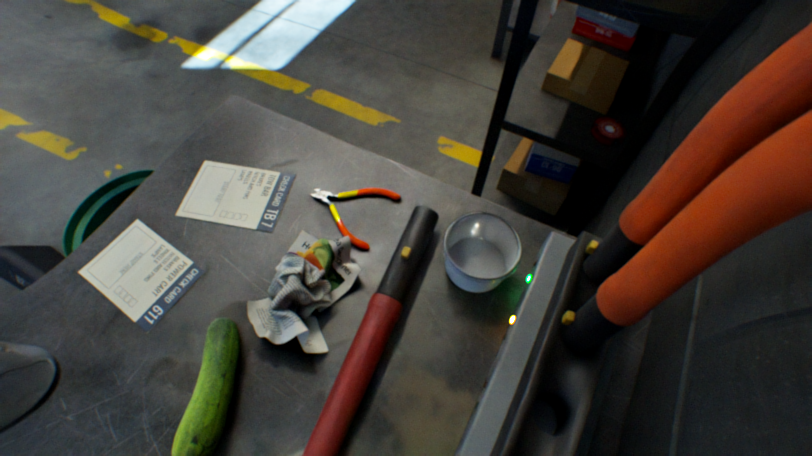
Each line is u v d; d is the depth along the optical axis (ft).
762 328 1.117
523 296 1.656
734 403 1.072
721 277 1.364
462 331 1.716
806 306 1.030
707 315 1.345
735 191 0.661
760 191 0.631
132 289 1.777
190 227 1.947
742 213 0.668
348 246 1.823
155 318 1.714
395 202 2.037
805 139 0.578
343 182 2.094
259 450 1.478
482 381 1.617
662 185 1.050
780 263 1.151
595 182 5.317
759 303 1.145
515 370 1.483
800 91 0.762
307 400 1.572
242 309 1.748
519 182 4.964
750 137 0.841
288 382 1.604
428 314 1.750
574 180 5.359
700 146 0.912
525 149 5.091
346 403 1.462
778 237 1.206
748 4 2.452
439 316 1.747
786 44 0.766
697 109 2.397
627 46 4.534
